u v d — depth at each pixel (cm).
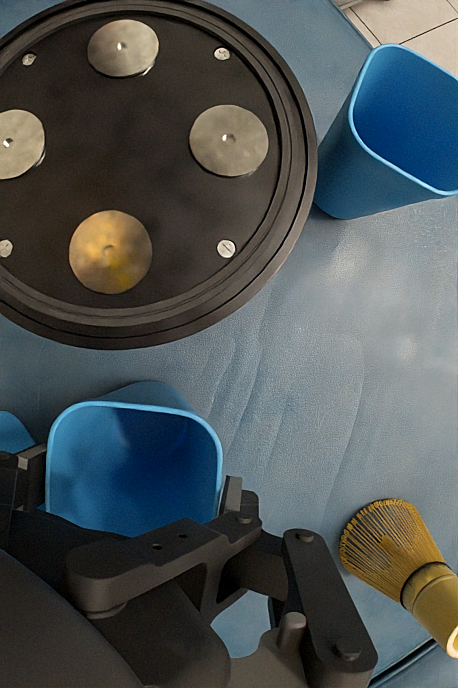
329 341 24.0
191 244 12.1
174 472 20.0
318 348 23.9
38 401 22.9
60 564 7.2
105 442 20.8
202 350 23.7
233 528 10.1
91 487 16.9
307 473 23.0
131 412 22.9
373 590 21.9
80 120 12.5
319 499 22.8
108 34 12.8
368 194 18.5
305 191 12.2
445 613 13.1
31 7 26.1
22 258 11.8
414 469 23.1
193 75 12.8
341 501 22.8
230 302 11.7
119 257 11.8
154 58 12.7
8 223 12.0
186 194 12.3
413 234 24.9
